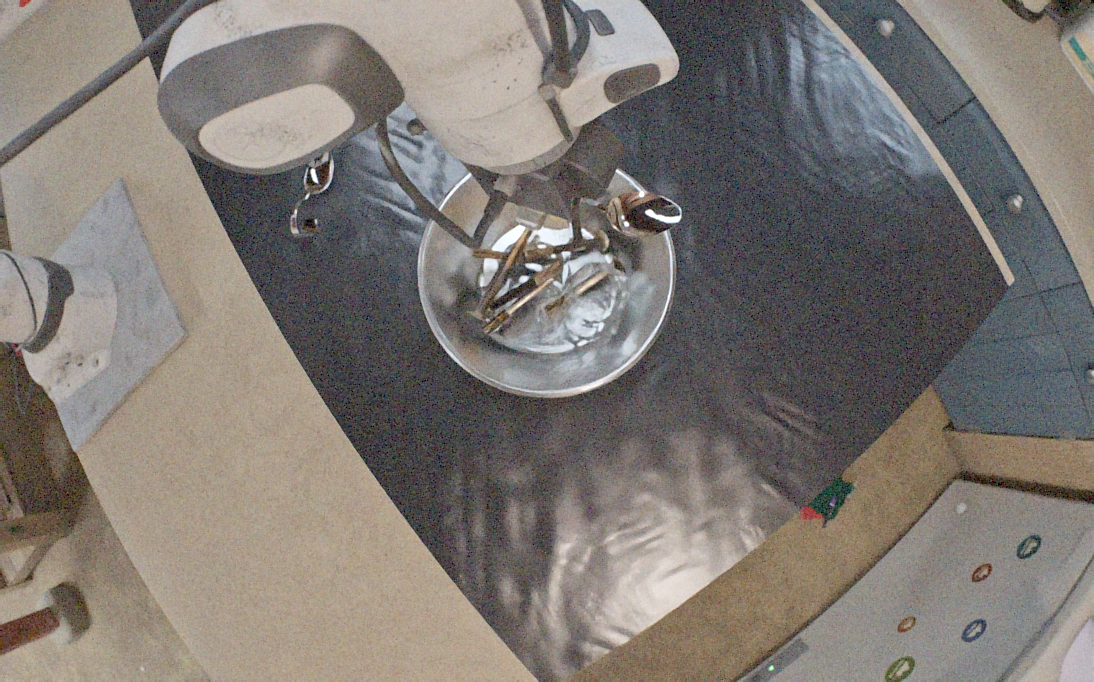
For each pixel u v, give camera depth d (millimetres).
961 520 1260
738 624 1475
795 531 1493
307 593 646
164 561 650
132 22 718
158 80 703
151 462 660
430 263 580
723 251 668
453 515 651
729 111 682
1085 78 649
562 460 654
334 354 666
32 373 584
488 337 646
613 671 1472
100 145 699
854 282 664
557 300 637
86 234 669
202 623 643
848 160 675
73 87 712
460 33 189
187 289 677
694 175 676
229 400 665
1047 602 739
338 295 671
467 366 561
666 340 662
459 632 641
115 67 136
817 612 1472
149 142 695
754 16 693
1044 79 661
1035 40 667
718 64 687
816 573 1482
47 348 556
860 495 1496
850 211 670
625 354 575
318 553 650
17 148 115
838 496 1474
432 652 639
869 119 680
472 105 235
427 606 644
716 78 685
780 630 1471
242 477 658
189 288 677
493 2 182
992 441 1243
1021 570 893
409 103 248
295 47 173
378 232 676
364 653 640
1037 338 892
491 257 622
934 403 1510
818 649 1291
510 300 624
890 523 1487
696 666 1468
